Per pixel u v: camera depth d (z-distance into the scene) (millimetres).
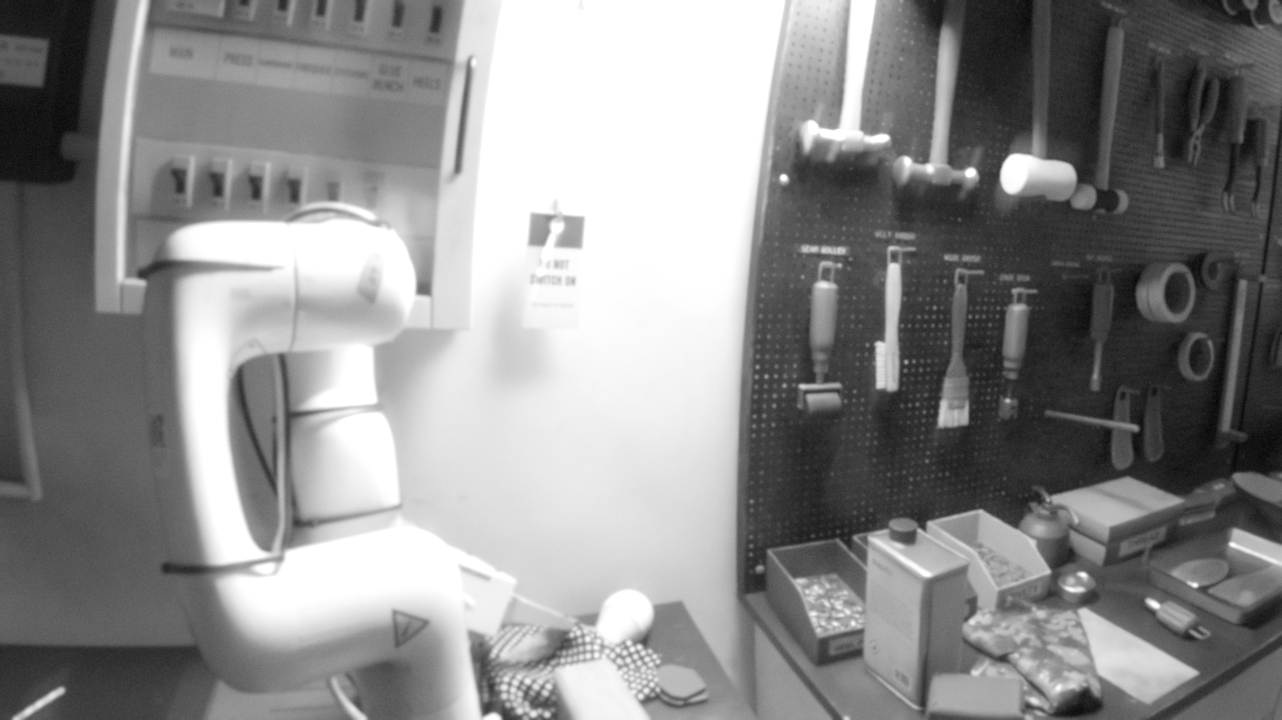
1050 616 923
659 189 779
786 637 783
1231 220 1516
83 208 345
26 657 248
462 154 528
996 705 645
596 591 745
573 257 698
